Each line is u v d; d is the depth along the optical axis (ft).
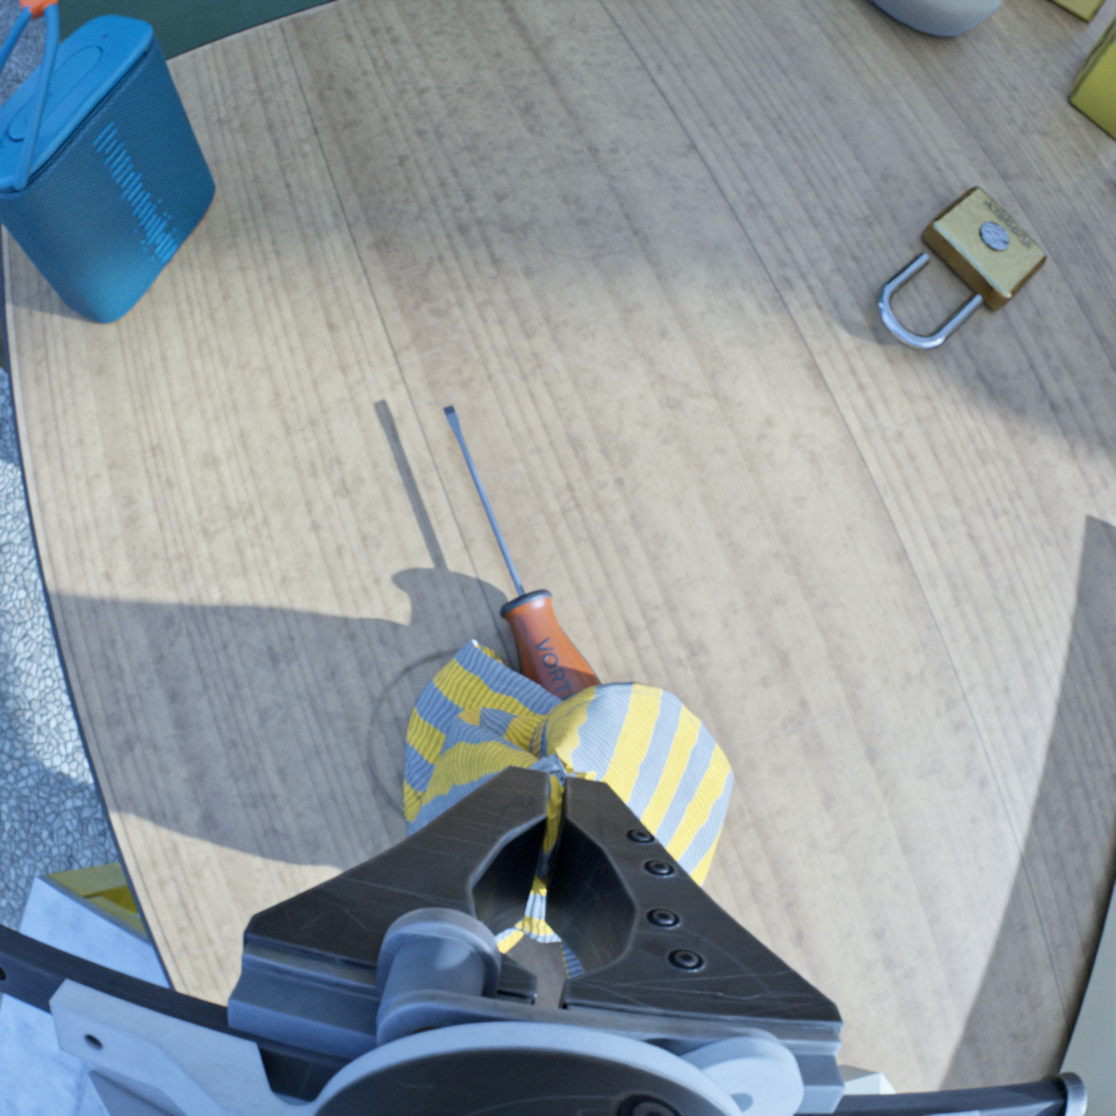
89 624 0.986
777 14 1.275
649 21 1.248
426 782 0.932
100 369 1.060
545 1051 0.276
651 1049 0.291
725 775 0.955
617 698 0.825
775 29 1.265
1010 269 1.118
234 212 1.123
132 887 0.920
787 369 1.114
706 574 1.046
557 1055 0.275
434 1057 0.277
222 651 0.991
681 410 1.091
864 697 1.024
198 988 0.899
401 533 1.035
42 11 0.663
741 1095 0.301
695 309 1.125
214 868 0.934
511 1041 0.281
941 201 1.202
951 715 1.025
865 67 1.260
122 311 1.062
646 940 0.440
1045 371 1.146
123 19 0.799
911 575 1.062
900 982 0.947
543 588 1.031
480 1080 0.261
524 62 1.210
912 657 1.039
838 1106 0.354
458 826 0.526
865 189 1.194
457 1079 0.263
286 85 1.180
